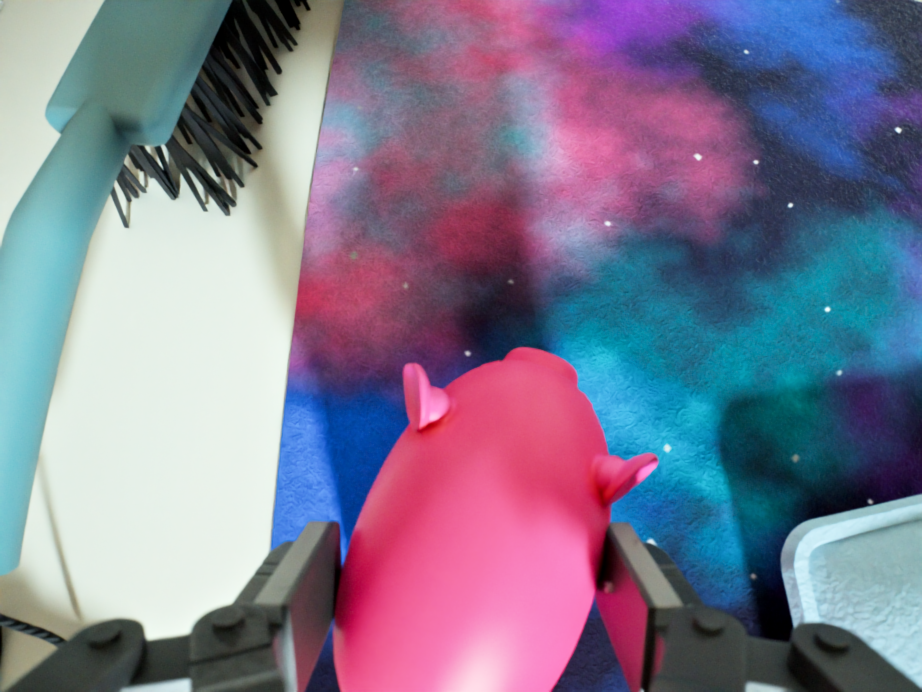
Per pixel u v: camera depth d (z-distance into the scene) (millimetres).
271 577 97
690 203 192
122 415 173
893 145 200
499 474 106
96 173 141
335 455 167
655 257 186
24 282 127
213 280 187
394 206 192
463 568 100
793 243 187
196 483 167
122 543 162
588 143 199
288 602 89
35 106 211
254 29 190
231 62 216
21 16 228
